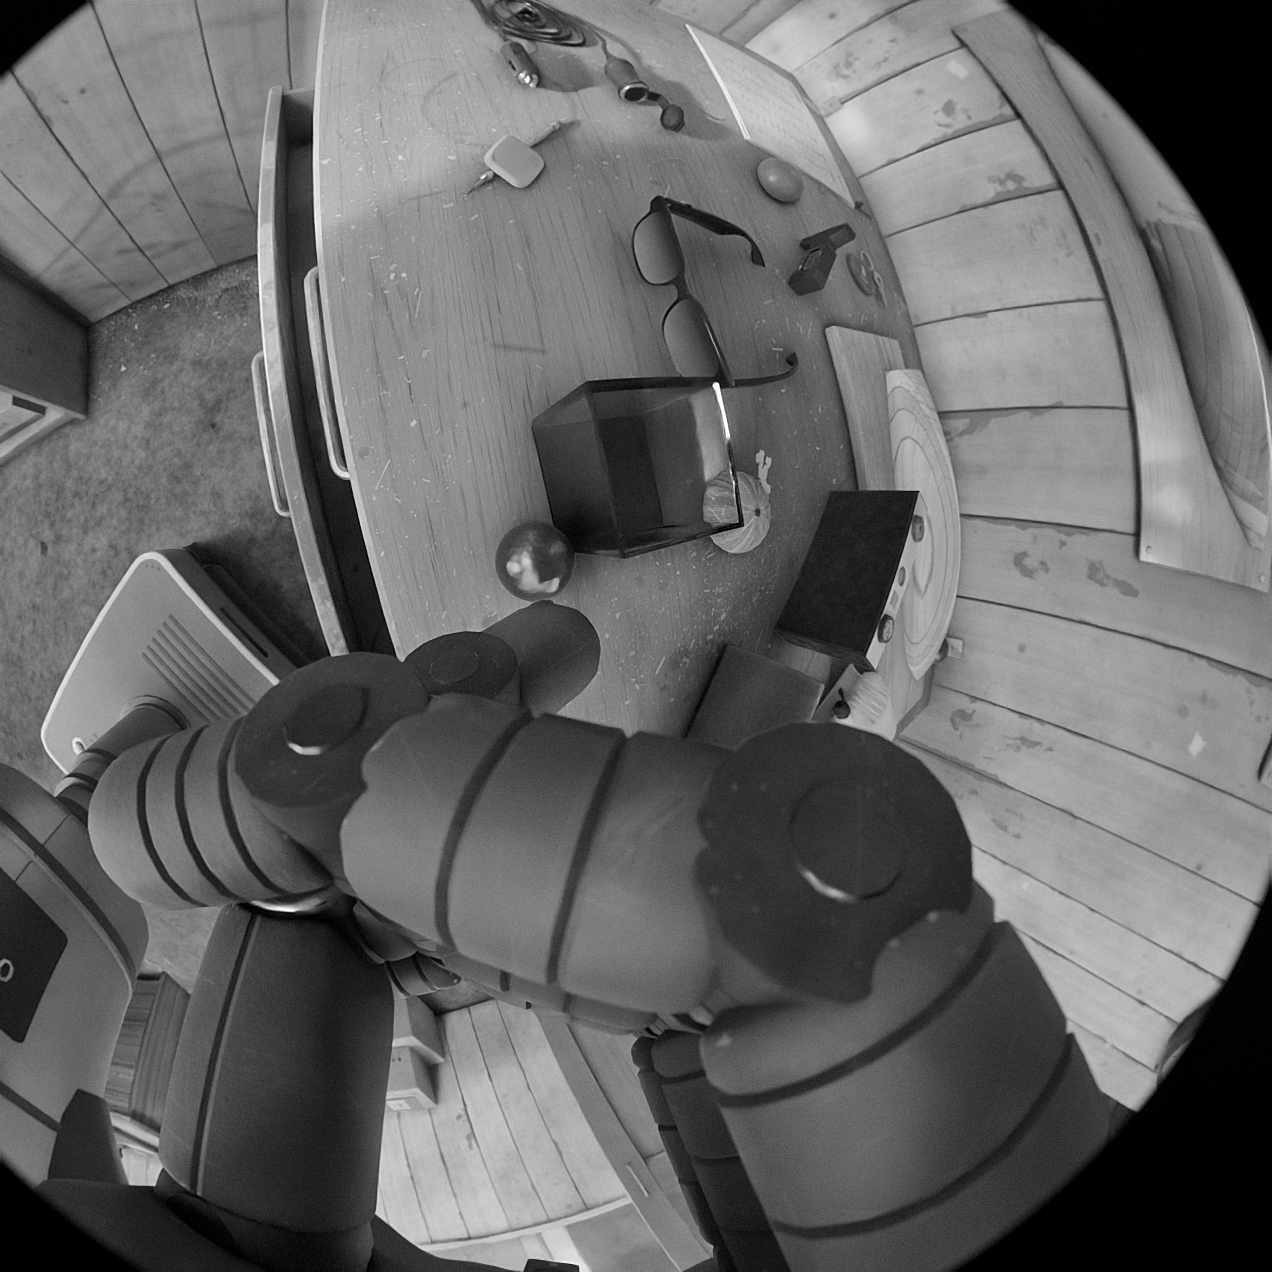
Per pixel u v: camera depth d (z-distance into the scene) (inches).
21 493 22.30
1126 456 5.97
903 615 15.80
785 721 9.76
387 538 8.71
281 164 10.51
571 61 6.54
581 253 8.71
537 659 4.41
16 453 20.56
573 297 8.93
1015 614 14.29
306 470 14.86
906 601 15.41
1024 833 13.46
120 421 26.73
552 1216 17.49
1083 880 8.32
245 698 27.67
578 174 8.05
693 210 8.04
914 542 10.14
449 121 6.46
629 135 8.08
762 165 9.08
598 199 8.44
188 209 16.60
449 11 4.34
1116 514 7.34
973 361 12.36
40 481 23.39
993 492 14.09
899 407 12.76
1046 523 11.51
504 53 5.57
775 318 11.14
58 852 8.05
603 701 11.33
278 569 36.49
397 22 4.10
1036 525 12.08
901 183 9.86
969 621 17.33
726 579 12.06
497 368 8.75
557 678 4.49
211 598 26.95
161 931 35.31
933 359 14.54
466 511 9.19
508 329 8.62
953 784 19.22
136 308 23.92
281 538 36.07
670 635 11.69
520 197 7.80
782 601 13.14
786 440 12.06
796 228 10.87
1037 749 13.19
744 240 10.20
